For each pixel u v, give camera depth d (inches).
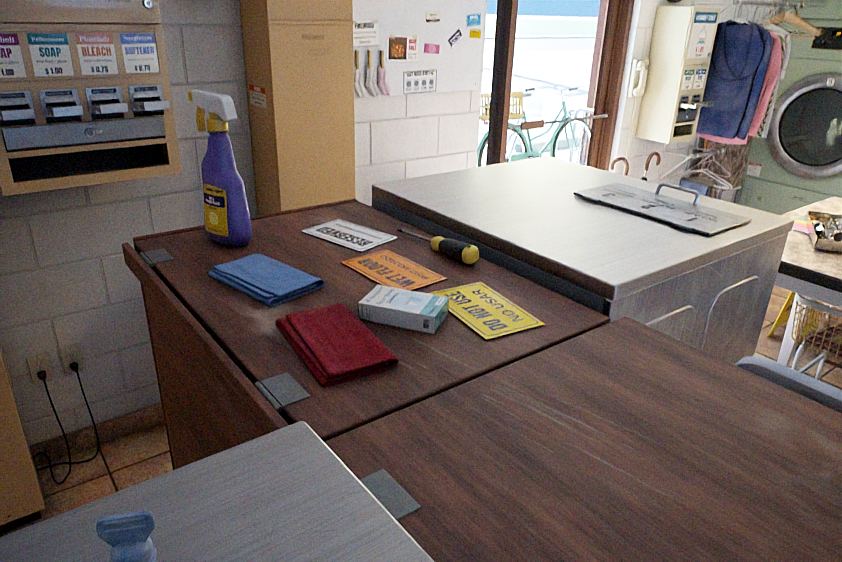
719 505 21.93
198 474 20.72
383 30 107.20
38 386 93.31
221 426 36.56
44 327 90.93
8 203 82.90
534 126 141.42
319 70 92.61
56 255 88.65
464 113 125.29
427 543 20.04
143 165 84.70
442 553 19.69
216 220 42.82
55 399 95.49
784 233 48.15
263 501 19.68
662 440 25.18
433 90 117.88
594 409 27.02
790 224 48.26
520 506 21.64
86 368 96.74
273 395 27.27
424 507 21.48
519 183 56.28
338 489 20.25
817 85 179.78
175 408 46.64
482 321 34.06
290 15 87.17
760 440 25.34
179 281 38.14
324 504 19.63
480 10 118.17
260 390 27.67
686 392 28.41
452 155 127.02
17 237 84.90
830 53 177.09
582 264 38.73
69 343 93.86
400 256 42.57
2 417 77.65
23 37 67.92
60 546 17.86
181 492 19.94
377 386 28.21
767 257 47.95
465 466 23.45
